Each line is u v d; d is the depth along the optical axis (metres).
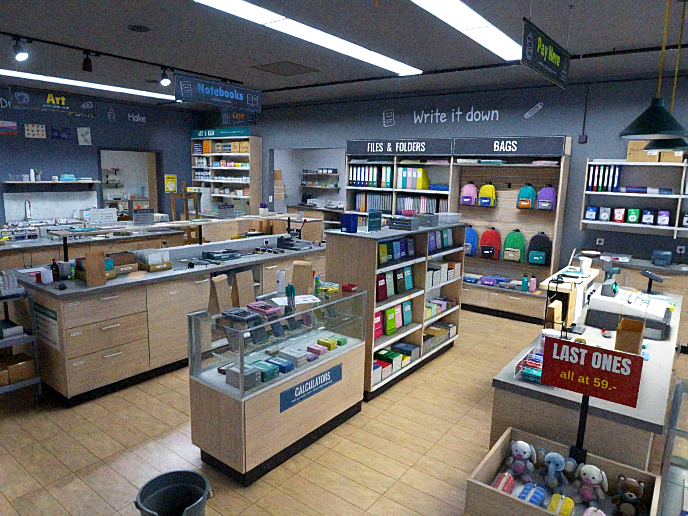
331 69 5.594
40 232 5.806
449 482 2.793
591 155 5.649
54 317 3.426
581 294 2.668
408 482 2.785
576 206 5.820
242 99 5.111
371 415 3.552
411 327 4.185
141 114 8.865
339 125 7.826
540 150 5.664
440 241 4.666
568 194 5.858
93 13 3.717
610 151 5.523
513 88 6.078
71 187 8.034
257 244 5.489
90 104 6.002
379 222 3.877
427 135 6.902
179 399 3.713
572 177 5.806
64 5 3.538
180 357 4.209
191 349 2.832
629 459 1.835
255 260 4.764
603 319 2.849
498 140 5.950
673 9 3.266
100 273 3.588
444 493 2.694
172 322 4.097
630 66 4.965
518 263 6.299
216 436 2.774
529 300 5.819
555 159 5.861
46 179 7.705
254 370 2.726
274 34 4.207
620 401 1.731
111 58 5.268
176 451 3.025
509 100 6.143
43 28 4.144
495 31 3.900
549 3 3.254
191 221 4.800
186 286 4.166
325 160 12.138
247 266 5.009
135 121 8.789
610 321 2.827
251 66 5.538
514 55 4.653
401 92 7.044
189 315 2.790
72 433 3.186
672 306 3.338
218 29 4.092
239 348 2.540
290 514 2.495
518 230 6.241
